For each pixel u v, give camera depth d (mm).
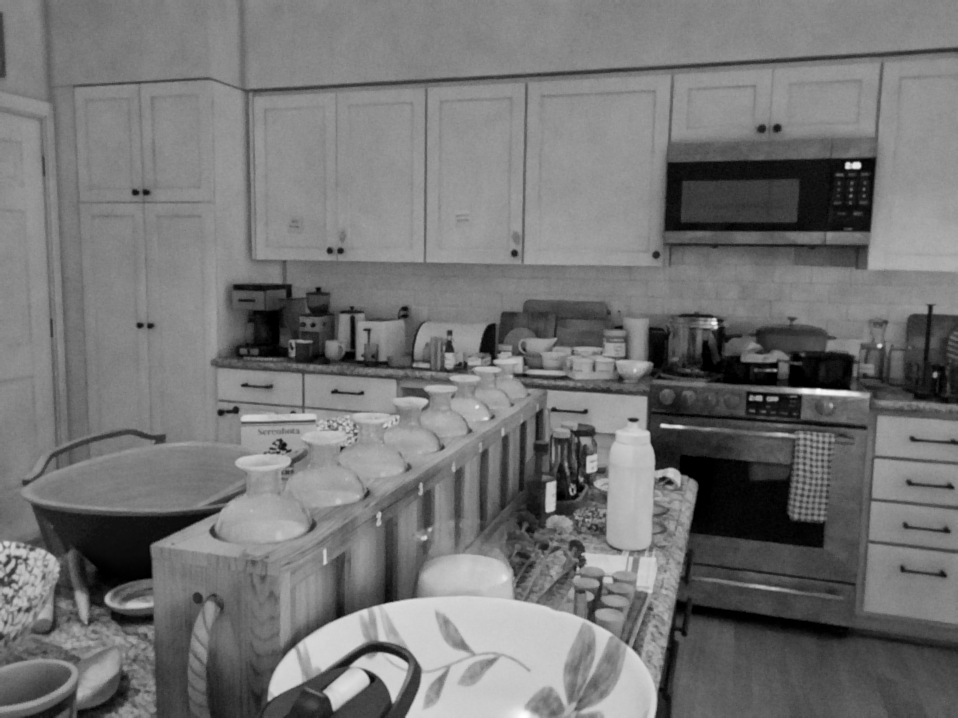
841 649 2956
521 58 3446
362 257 3798
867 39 3039
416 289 4071
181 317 3827
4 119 3699
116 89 3794
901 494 2908
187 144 3715
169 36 3674
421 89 3620
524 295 3901
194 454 1411
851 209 3067
